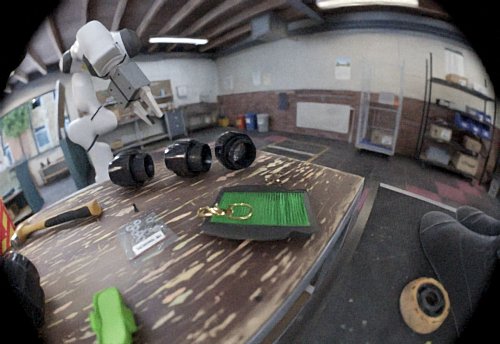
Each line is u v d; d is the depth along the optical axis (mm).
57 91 1415
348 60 2874
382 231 246
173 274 201
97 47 246
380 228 253
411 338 93
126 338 101
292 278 190
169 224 293
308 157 2734
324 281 189
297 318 153
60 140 1684
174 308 159
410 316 108
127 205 355
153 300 165
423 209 272
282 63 3965
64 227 275
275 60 4056
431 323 84
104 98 3501
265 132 4622
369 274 184
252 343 147
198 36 3806
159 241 249
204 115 6010
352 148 3078
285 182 405
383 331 115
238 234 235
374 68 2432
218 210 272
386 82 2545
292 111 4238
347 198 326
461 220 189
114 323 116
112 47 238
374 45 2354
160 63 4271
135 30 2524
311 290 697
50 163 2693
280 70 4097
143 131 4644
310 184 388
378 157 2613
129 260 212
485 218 131
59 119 1660
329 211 296
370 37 2321
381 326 121
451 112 1722
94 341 101
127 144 4109
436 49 1483
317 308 160
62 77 2434
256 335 144
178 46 4319
